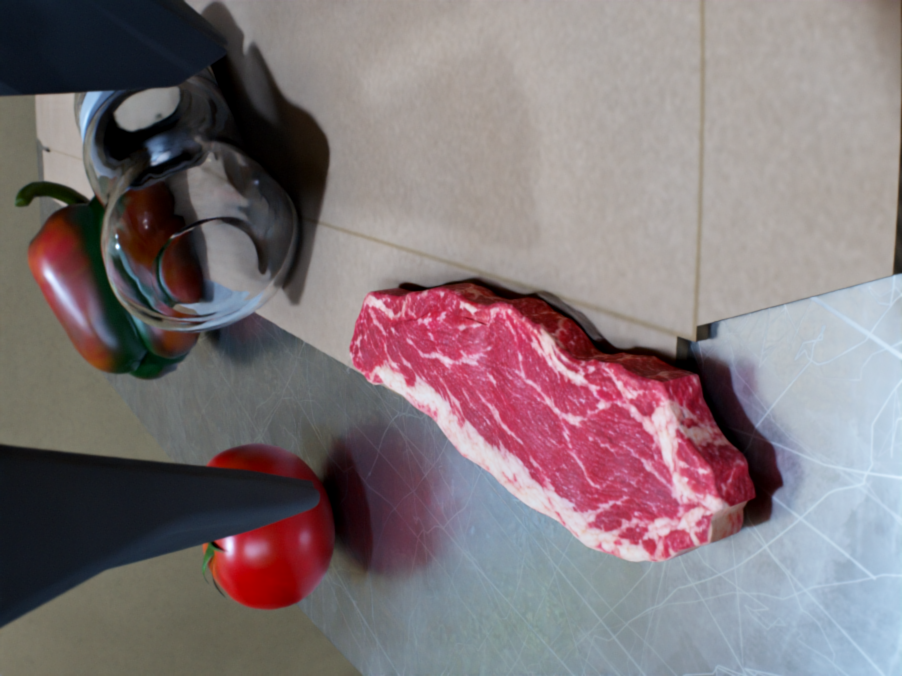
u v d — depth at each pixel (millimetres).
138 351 429
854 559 154
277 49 330
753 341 170
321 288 322
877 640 150
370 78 274
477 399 227
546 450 207
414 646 306
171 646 1212
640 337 192
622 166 189
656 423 176
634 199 188
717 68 163
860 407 150
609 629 216
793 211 154
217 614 1238
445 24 237
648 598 203
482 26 223
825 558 160
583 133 198
